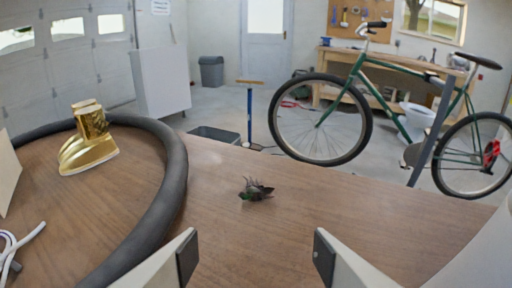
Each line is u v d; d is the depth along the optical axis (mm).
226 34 3536
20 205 217
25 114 1664
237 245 217
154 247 188
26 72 1549
